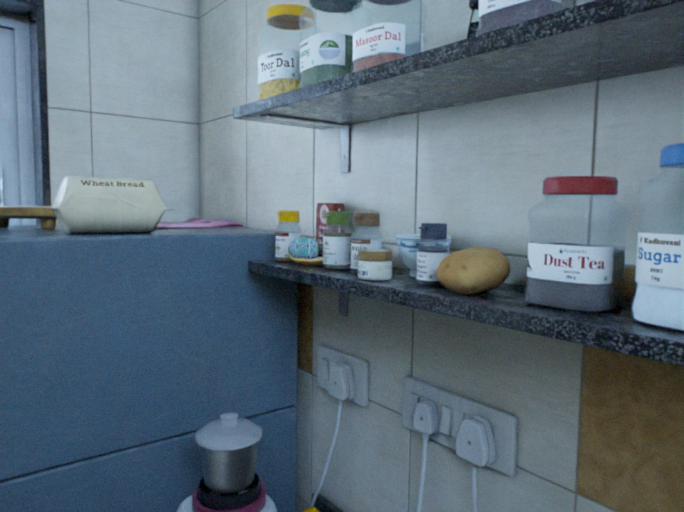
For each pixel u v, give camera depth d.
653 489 0.616
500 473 0.783
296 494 1.236
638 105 0.611
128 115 1.454
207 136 1.534
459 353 0.834
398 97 0.759
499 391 0.778
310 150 1.131
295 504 1.162
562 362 0.698
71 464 0.878
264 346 1.083
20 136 1.398
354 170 1.018
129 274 0.909
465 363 0.826
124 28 1.430
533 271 0.581
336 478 1.107
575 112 0.670
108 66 1.413
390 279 0.781
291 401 1.134
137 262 0.916
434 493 0.889
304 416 1.193
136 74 1.458
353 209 1.026
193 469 1.009
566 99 0.679
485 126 0.778
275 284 1.088
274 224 1.260
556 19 0.473
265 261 1.004
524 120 0.727
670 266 0.469
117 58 1.425
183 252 0.964
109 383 0.903
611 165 0.638
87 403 0.883
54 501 0.864
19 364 0.819
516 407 0.757
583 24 0.454
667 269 0.471
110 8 1.405
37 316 0.829
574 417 0.688
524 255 0.737
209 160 1.531
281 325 1.104
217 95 1.472
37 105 1.346
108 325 0.894
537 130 0.713
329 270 0.879
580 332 0.499
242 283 1.042
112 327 0.899
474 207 0.800
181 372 0.979
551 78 0.635
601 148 0.646
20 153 1.401
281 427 1.124
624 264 0.571
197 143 1.579
